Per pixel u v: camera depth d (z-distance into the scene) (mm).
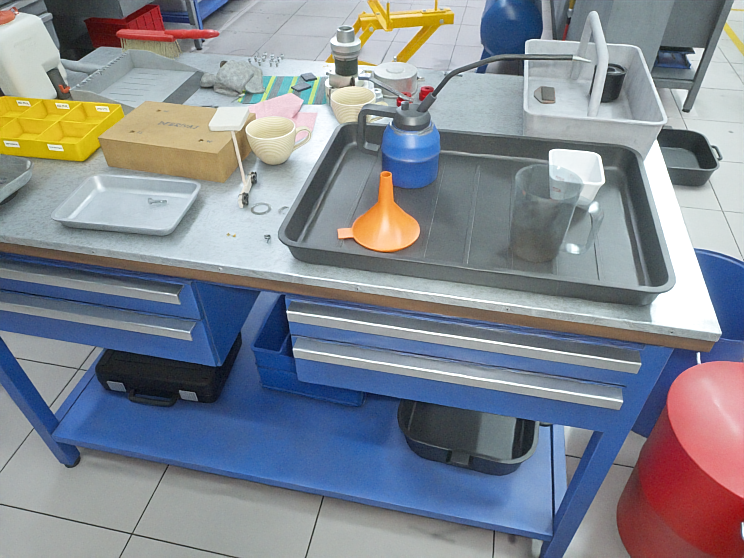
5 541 1404
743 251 2218
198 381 1452
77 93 1198
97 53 1486
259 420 1461
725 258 1494
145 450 1399
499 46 3206
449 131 1044
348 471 1351
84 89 1240
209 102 1253
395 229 844
